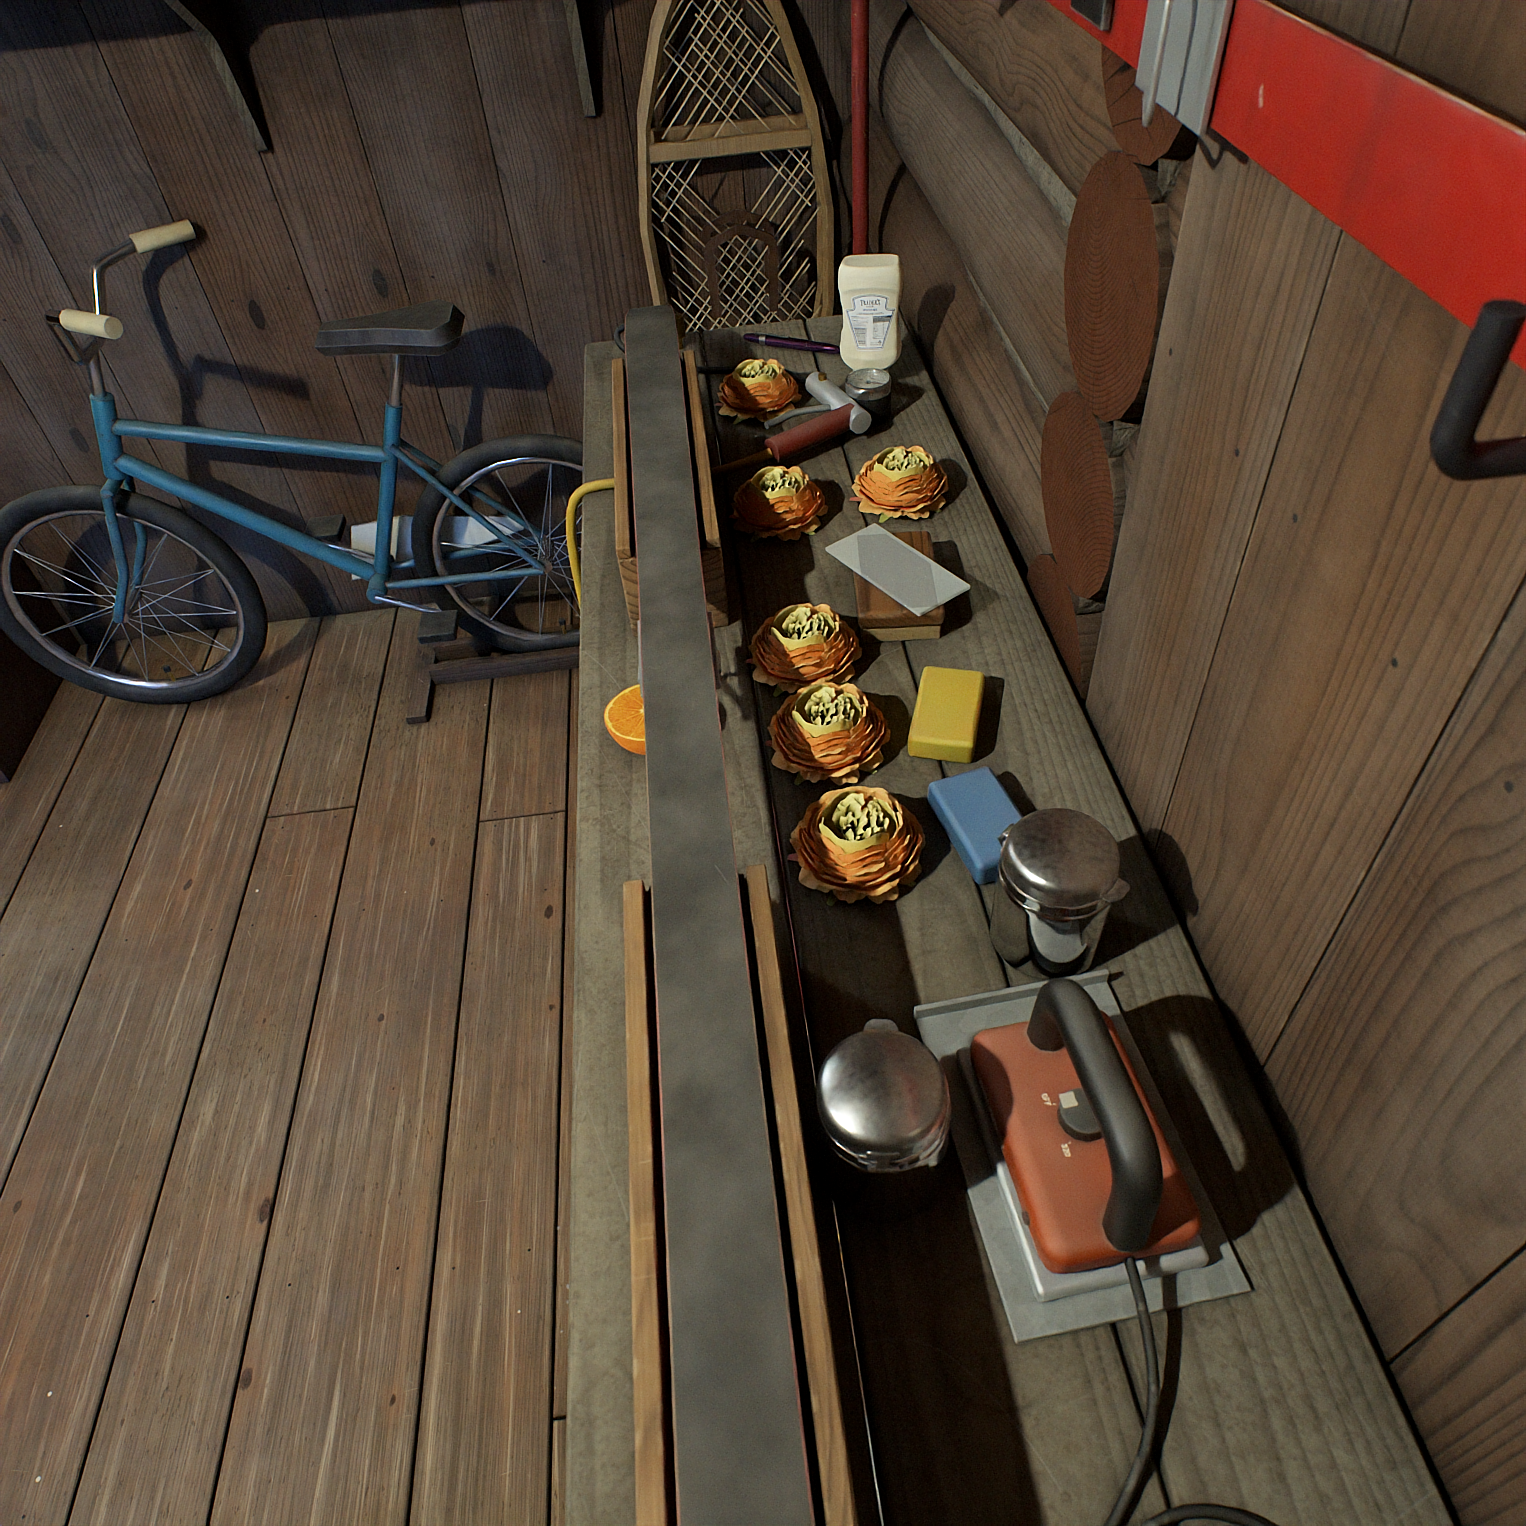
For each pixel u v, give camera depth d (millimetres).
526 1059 1627
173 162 1765
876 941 752
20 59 1646
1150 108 531
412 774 2061
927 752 859
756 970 639
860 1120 559
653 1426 469
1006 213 1023
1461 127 363
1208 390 625
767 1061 598
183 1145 1567
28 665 2216
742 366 1269
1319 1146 605
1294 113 455
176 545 2259
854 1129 558
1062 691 912
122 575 1966
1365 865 526
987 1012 703
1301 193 457
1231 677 641
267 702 2234
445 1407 1309
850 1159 571
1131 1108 531
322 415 2094
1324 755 550
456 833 1950
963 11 1046
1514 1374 462
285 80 1701
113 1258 1460
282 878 1903
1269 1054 654
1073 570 897
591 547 1103
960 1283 594
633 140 1815
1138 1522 515
